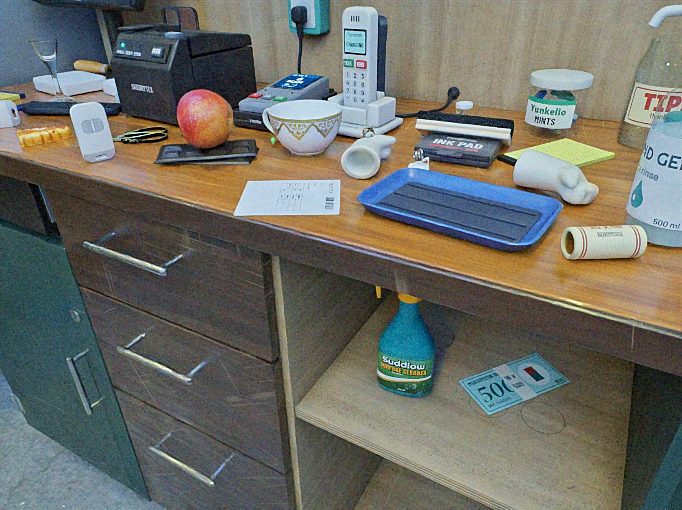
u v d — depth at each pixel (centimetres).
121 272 74.2
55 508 122.3
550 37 78.8
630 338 37.5
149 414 92.3
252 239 53.5
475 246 46.9
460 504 110.3
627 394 73.2
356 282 80.5
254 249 54.3
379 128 74.7
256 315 62.6
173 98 79.0
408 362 69.6
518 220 50.1
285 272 60.7
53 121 85.7
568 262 44.2
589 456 64.4
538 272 42.9
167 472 100.6
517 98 85.2
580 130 76.2
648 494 47.9
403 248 46.8
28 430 142.5
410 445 66.2
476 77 87.0
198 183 61.3
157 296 72.2
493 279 42.1
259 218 52.9
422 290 45.2
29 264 88.4
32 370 112.6
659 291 40.2
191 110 63.1
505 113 85.2
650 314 37.7
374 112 73.7
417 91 93.3
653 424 53.3
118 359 88.2
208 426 82.8
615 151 68.0
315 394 74.1
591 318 38.3
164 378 82.8
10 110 82.0
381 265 46.3
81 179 64.5
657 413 52.8
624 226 43.7
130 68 81.3
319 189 58.9
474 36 84.2
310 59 101.4
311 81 85.4
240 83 90.0
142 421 95.3
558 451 65.1
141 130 79.4
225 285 63.0
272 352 64.8
